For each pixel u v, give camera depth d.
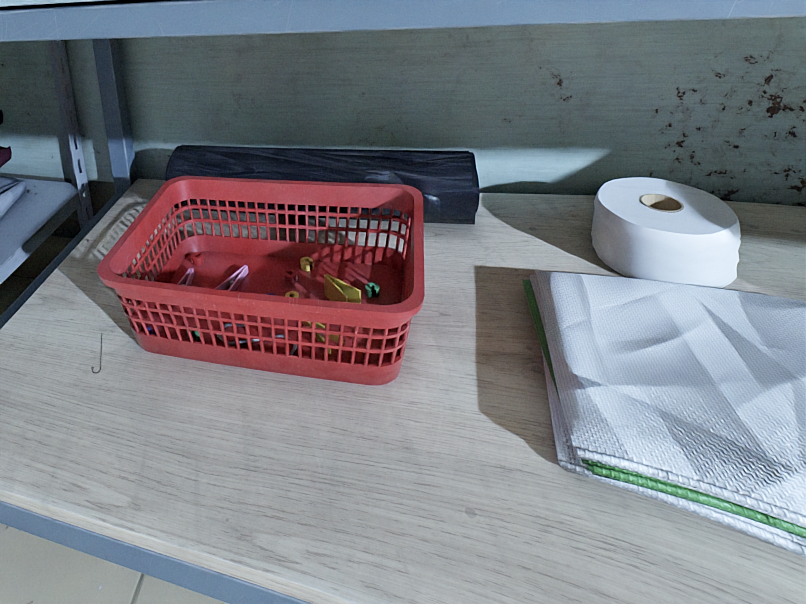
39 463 0.527
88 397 0.604
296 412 0.555
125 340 0.688
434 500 0.451
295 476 0.488
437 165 0.812
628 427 0.454
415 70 0.926
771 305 0.560
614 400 0.478
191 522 0.459
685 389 0.482
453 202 0.789
